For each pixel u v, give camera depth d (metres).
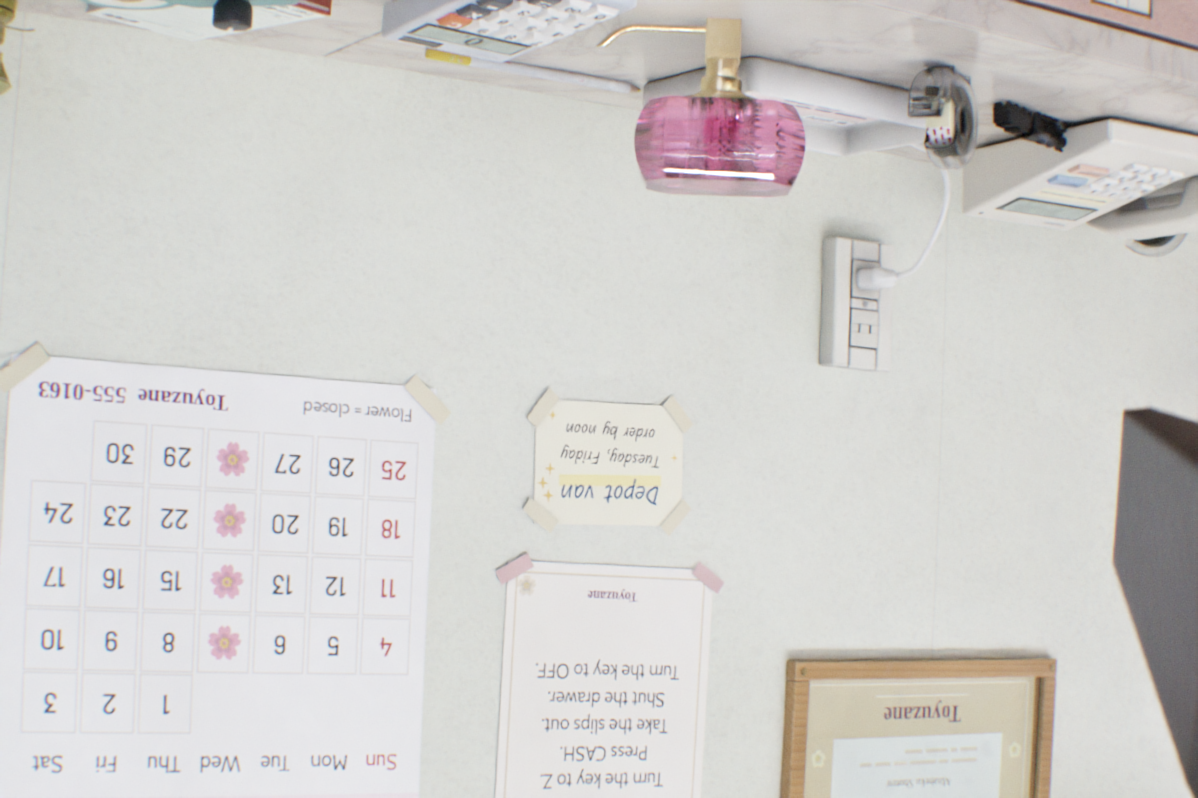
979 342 2.002
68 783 1.502
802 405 1.882
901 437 1.944
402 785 1.652
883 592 1.927
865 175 1.930
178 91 1.568
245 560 1.586
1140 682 2.114
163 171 1.560
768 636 1.854
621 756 1.764
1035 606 2.033
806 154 1.893
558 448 1.739
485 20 1.406
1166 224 1.825
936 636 1.962
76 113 1.523
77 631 1.511
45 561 1.499
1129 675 2.105
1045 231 2.055
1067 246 2.072
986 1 1.452
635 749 1.772
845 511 1.905
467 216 1.702
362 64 1.653
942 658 1.965
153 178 1.555
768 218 1.867
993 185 1.835
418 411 1.670
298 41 1.578
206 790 1.561
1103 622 2.085
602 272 1.770
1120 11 1.532
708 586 1.816
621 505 1.771
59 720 1.500
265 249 1.604
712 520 1.824
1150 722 2.121
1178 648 0.098
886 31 1.466
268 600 1.595
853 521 1.910
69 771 1.503
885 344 1.907
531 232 1.734
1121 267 2.114
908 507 1.947
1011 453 2.020
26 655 1.489
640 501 1.782
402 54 1.612
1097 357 2.090
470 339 1.700
